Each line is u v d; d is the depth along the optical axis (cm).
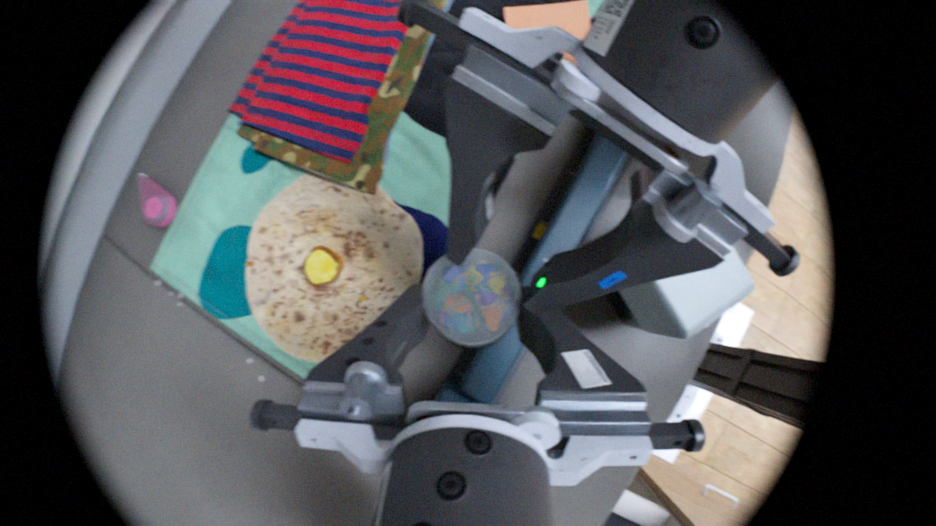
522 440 10.4
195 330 33.6
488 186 15.2
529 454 10.1
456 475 8.9
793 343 103.4
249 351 32.6
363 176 30.8
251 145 33.9
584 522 27.6
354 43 31.4
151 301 34.6
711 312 18.7
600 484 27.7
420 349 30.4
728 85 7.6
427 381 30.2
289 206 32.4
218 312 33.2
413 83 30.5
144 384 34.1
